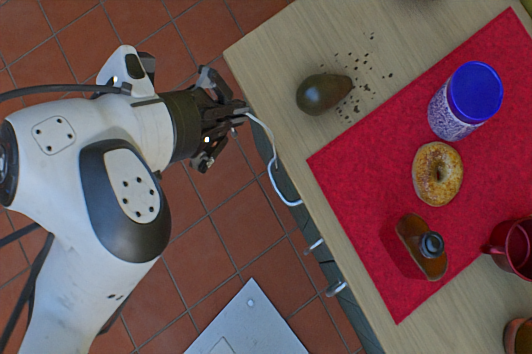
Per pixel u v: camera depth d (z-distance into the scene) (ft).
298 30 3.257
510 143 3.088
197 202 5.893
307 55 3.225
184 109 2.025
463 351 2.890
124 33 6.286
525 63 3.178
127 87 1.856
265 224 5.836
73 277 1.598
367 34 3.245
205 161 2.291
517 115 3.119
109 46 6.257
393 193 3.045
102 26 6.306
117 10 6.343
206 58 6.210
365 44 3.233
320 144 3.120
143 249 1.553
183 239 5.818
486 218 3.010
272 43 3.243
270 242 5.798
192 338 5.621
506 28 3.222
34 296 1.718
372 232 3.004
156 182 1.652
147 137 1.829
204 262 5.768
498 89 2.680
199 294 5.705
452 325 2.916
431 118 3.047
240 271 5.748
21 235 1.549
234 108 2.359
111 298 1.667
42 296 1.681
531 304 2.931
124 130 1.766
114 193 1.526
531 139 3.091
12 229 5.866
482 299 2.940
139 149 1.805
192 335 5.627
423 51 3.219
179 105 2.018
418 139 3.102
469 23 3.248
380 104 3.160
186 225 5.846
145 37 6.272
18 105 6.136
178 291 5.720
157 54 6.229
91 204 1.517
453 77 2.694
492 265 2.974
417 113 3.132
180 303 5.691
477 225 3.002
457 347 2.894
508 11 3.243
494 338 2.900
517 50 3.195
